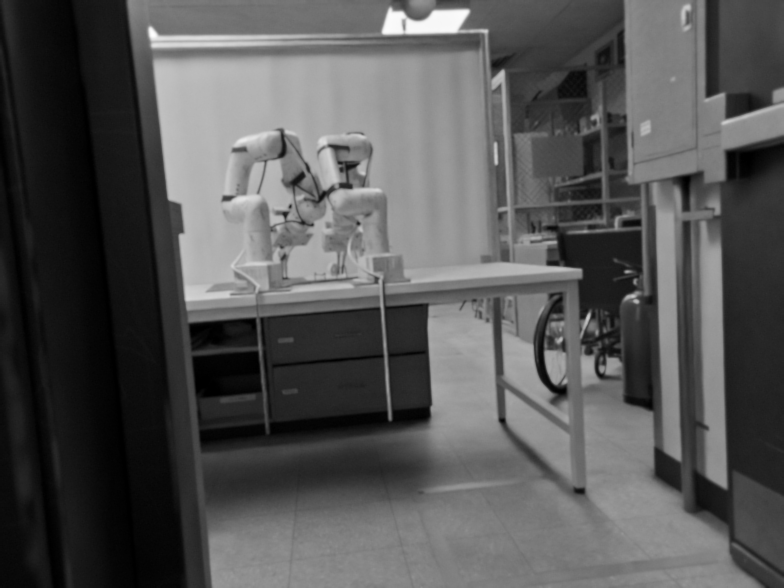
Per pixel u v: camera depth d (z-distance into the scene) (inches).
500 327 105.56
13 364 5.52
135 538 7.76
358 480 85.45
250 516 76.50
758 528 55.94
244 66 98.25
